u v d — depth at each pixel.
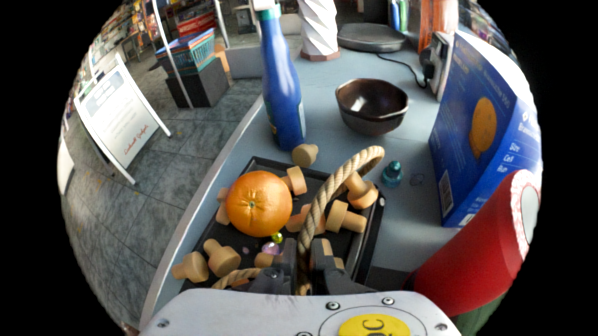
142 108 1.145
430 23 0.501
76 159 1.592
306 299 0.068
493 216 0.073
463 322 0.137
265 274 0.100
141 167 1.232
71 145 2.007
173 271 0.198
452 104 0.240
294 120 0.319
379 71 0.530
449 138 0.252
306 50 0.611
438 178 0.284
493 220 0.072
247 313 0.056
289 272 0.107
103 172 1.280
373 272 0.226
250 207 0.211
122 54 4.255
